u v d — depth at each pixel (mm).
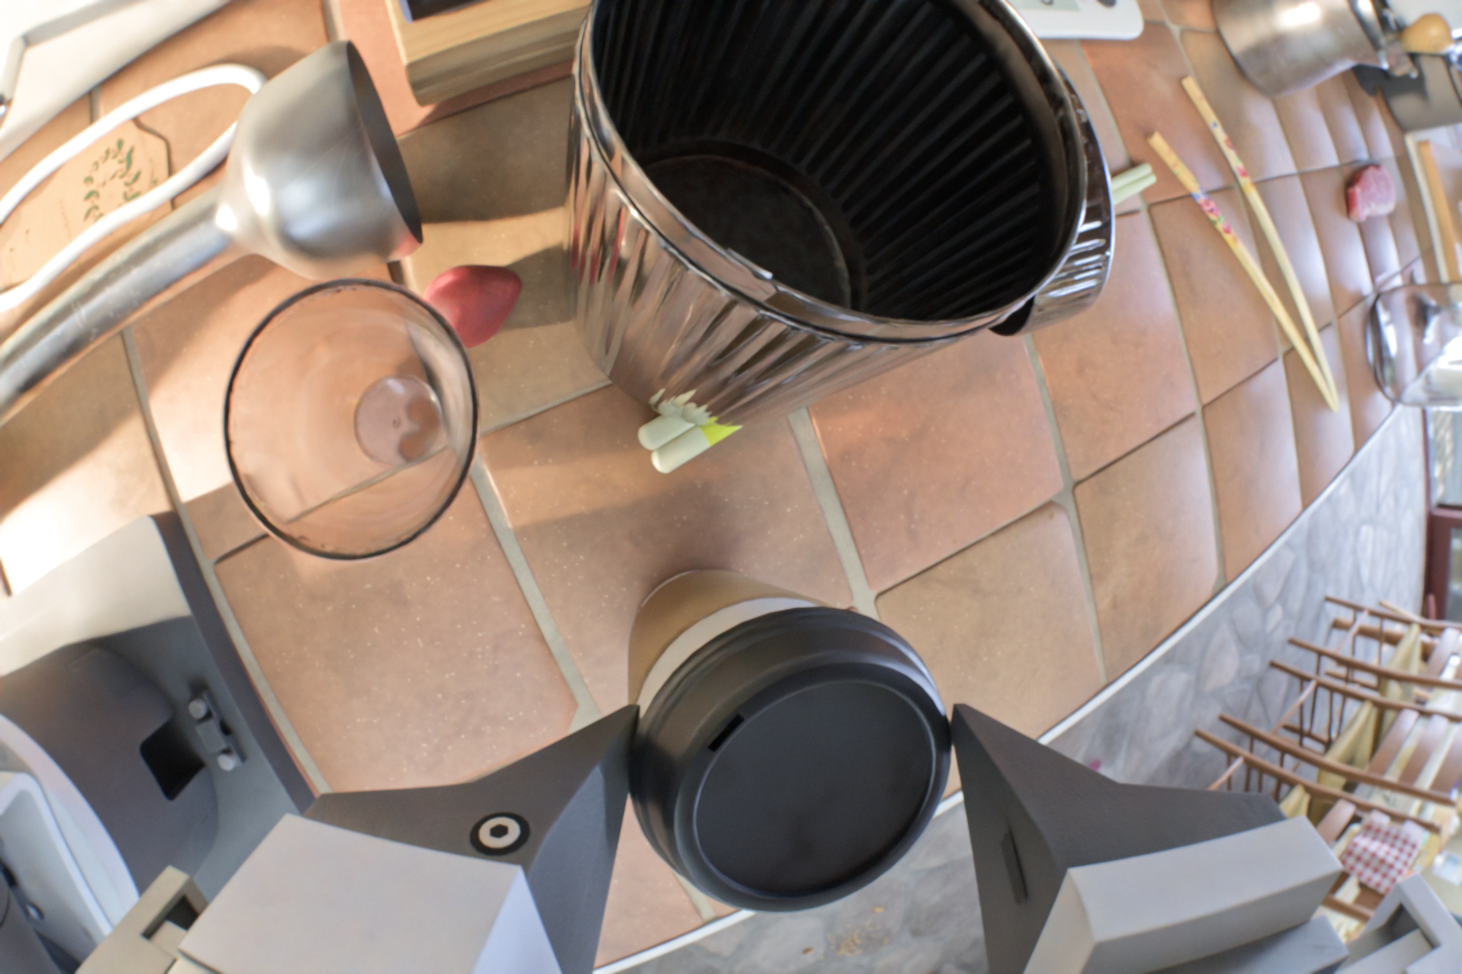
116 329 124
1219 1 253
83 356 122
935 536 234
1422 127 337
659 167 193
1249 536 293
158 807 124
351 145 113
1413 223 372
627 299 117
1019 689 254
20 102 101
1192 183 253
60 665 122
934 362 227
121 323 123
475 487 192
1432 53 265
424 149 174
